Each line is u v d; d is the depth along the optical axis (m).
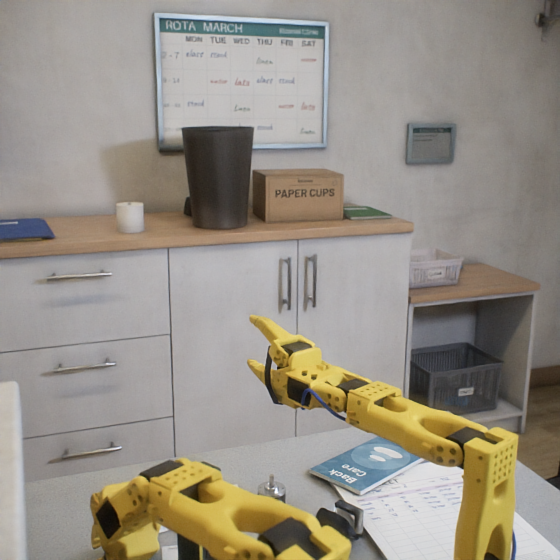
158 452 2.176
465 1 2.714
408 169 2.795
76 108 2.300
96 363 2.040
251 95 2.490
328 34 2.530
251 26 2.434
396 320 2.379
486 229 2.998
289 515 0.503
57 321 1.972
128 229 2.072
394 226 2.277
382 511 0.962
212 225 2.141
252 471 1.075
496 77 2.842
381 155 2.738
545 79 2.929
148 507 0.540
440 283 2.621
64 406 2.035
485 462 0.589
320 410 2.353
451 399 2.860
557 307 3.242
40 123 2.271
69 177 2.342
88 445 2.089
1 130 2.235
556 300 3.230
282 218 2.277
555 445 2.742
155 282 2.047
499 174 2.956
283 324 2.228
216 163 2.069
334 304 2.278
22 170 2.285
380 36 2.622
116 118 2.352
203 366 2.163
